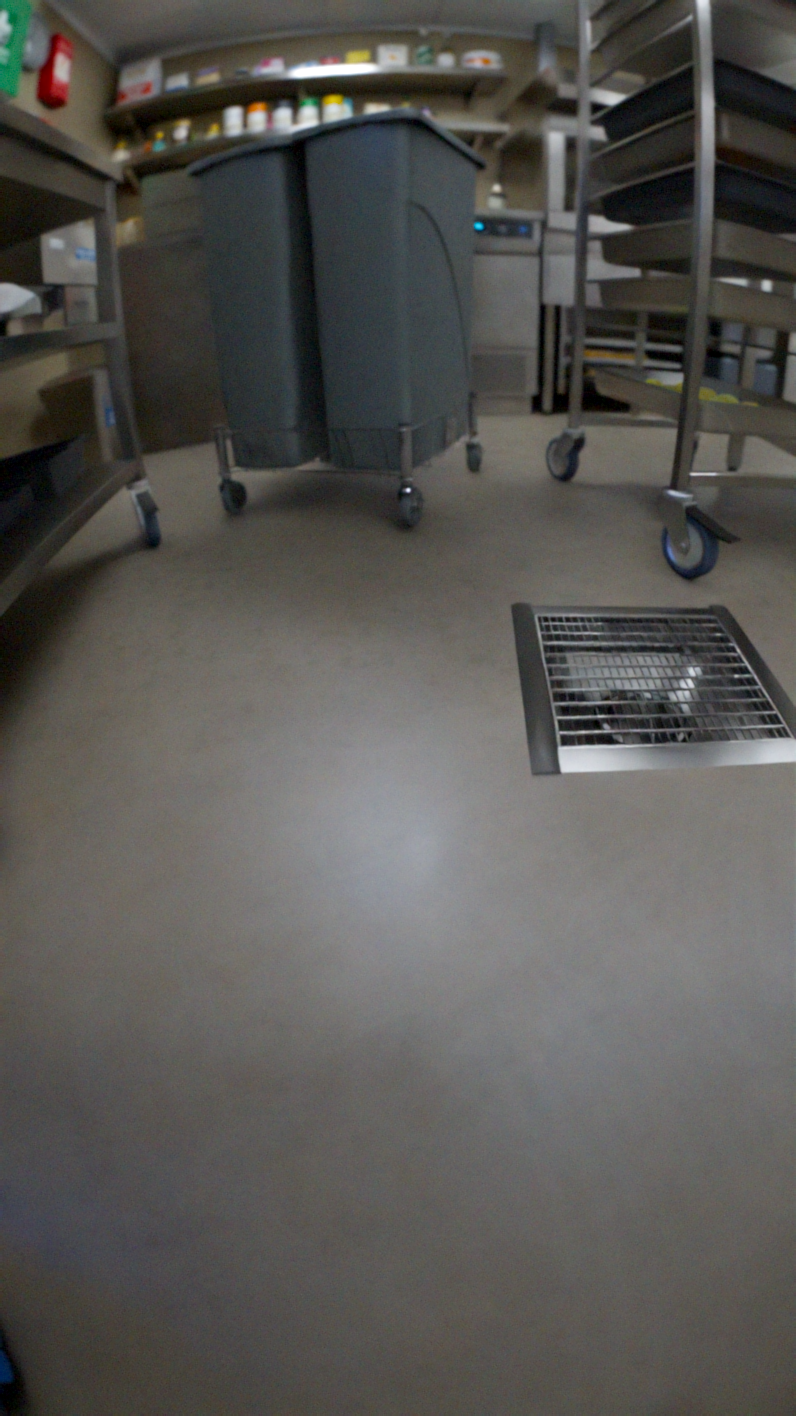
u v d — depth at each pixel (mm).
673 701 720
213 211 889
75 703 709
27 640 855
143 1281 187
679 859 522
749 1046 361
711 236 709
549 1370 166
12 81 595
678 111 694
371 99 1835
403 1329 193
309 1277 220
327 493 1435
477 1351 181
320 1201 270
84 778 591
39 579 1076
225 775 610
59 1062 317
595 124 1552
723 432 953
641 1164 294
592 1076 355
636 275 2054
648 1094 339
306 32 1497
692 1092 336
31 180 459
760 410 929
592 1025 390
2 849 487
